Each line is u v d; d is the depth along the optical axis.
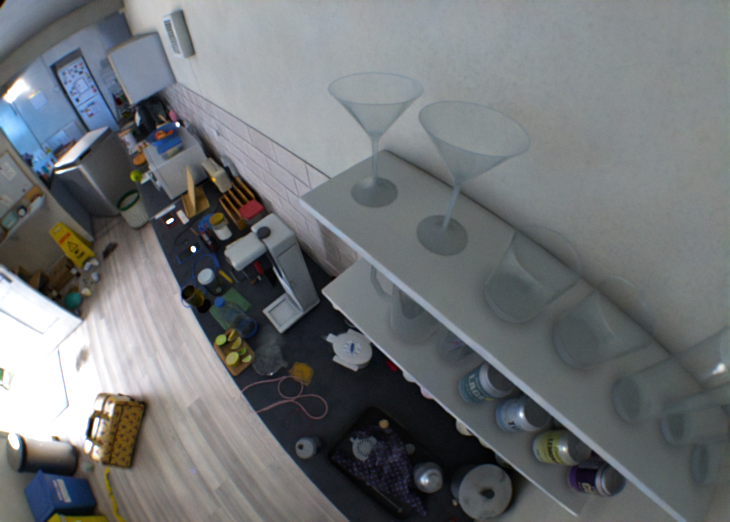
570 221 0.293
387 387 0.957
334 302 0.606
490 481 0.640
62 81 2.354
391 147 0.450
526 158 0.289
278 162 0.849
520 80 0.233
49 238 1.969
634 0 0.105
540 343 0.272
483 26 0.217
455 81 0.288
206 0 0.507
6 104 1.604
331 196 0.391
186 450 1.460
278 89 0.576
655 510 0.229
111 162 2.402
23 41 0.674
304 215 0.981
